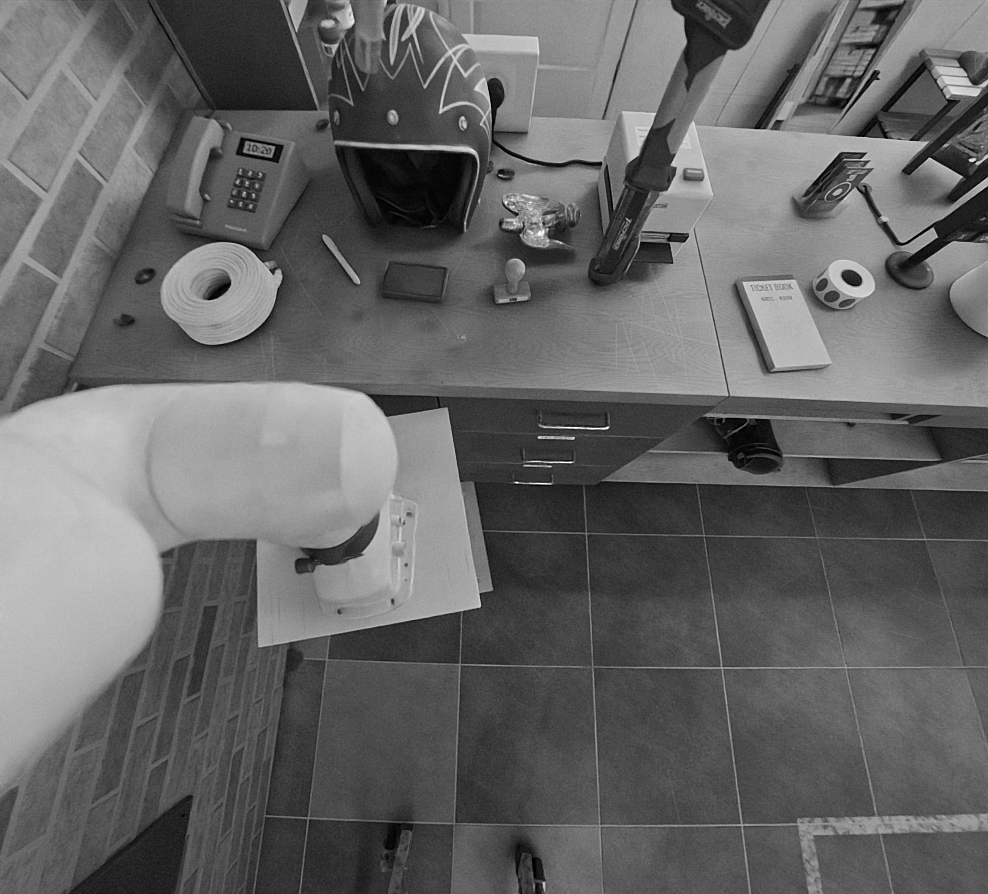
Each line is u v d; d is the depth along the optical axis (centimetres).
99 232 59.8
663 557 141.0
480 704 125.2
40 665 9.8
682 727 123.8
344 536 40.1
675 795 117.8
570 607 135.1
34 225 50.7
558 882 110.5
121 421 19.1
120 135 62.2
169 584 77.4
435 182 67.2
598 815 115.9
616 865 112.0
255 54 72.9
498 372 56.9
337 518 21.8
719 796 117.8
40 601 10.0
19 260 49.2
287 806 115.2
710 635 132.8
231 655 98.0
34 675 9.6
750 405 59.4
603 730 123.3
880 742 122.8
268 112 75.0
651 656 130.5
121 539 12.7
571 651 130.7
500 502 146.5
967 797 118.0
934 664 130.4
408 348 58.0
